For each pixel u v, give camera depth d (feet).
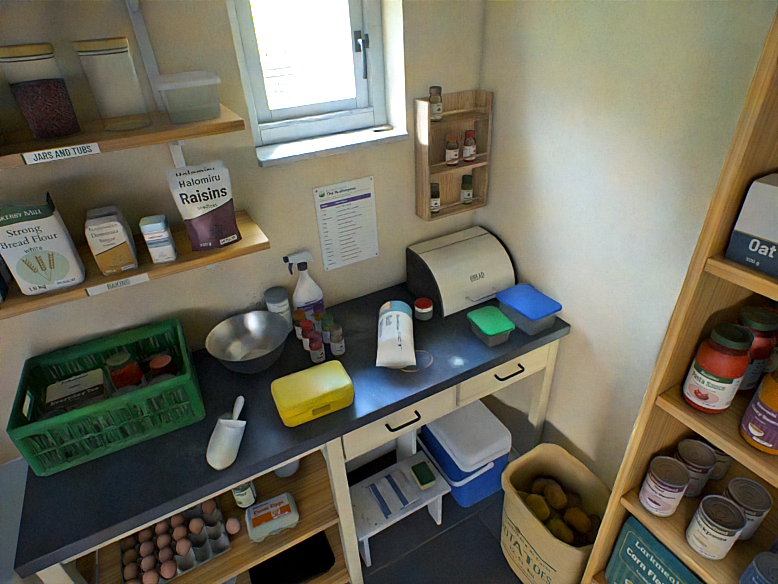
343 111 5.107
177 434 4.066
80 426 3.688
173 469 3.758
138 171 4.012
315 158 4.717
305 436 3.974
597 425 5.209
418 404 4.576
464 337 5.001
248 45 4.422
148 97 3.803
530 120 4.744
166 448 3.942
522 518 5.108
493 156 5.407
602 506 5.214
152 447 3.959
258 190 4.587
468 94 5.211
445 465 6.544
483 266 5.457
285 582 5.479
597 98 4.001
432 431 6.579
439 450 6.573
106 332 4.510
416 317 5.325
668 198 3.710
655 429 3.208
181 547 4.481
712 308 2.737
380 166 5.113
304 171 4.724
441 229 5.946
